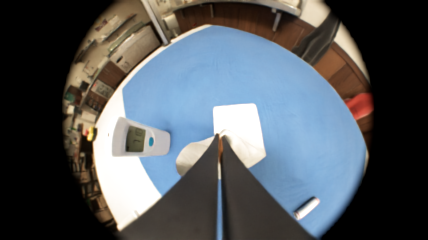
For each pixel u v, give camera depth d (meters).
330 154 0.129
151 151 0.126
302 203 0.104
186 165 0.113
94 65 0.780
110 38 0.763
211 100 0.217
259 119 0.191
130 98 0.266
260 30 0.485
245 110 0.196
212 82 0.237
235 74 0.241
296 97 0.201
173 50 0.343
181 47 0.343
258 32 0.513
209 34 0.372
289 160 0.152
